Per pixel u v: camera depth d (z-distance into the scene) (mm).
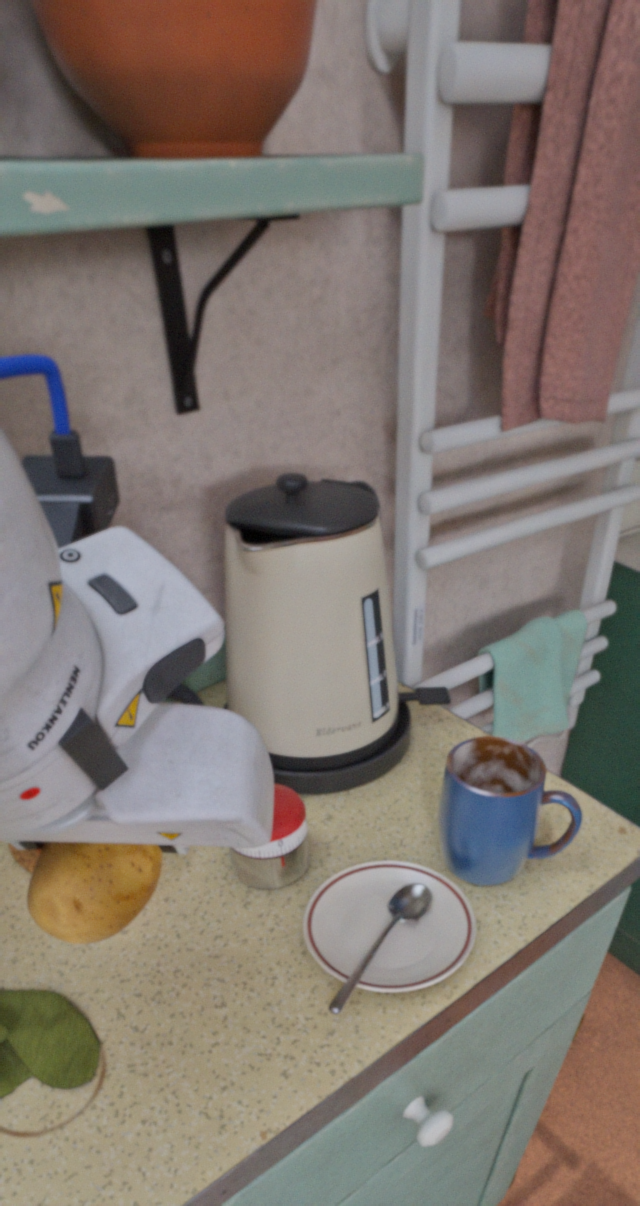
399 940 554
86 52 342
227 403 598
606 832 632
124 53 336
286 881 589
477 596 992
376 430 714
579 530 1040
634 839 626
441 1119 581
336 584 536
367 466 738
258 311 562
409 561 776
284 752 643
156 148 376
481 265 661
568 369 660
